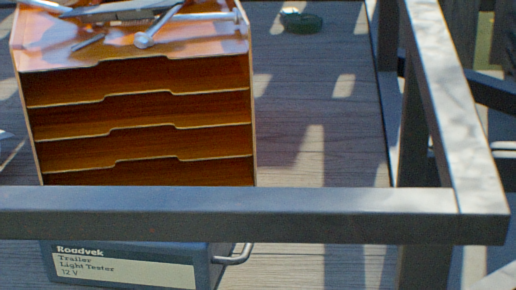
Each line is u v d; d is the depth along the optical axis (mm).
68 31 1142
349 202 644
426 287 682
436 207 631
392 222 635
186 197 665
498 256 1794
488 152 690
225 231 659
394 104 1355
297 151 1276
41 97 1098
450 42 875
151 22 1095
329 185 1197
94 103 1189
